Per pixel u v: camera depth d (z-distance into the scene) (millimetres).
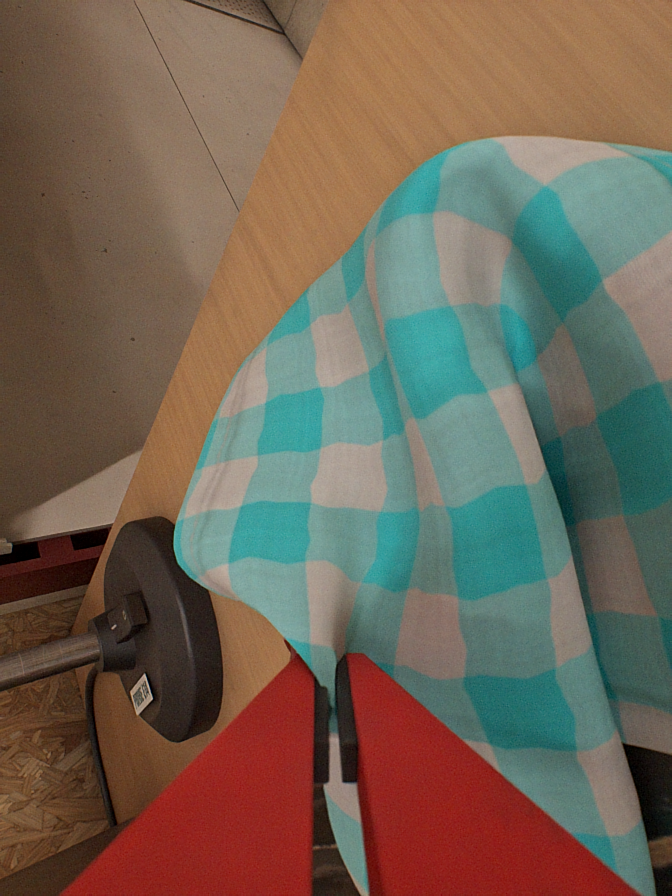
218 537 109
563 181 75
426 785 59
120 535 260
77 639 236
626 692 91
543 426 102
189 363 219
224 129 858
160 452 253
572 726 88
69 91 732
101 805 424
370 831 56
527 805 56
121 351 547
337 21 134
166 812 54
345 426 122
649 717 87
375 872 51
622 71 86
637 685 88
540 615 86
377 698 83
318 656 91
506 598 85
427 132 117
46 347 511
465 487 86
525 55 98
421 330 86
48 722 437
